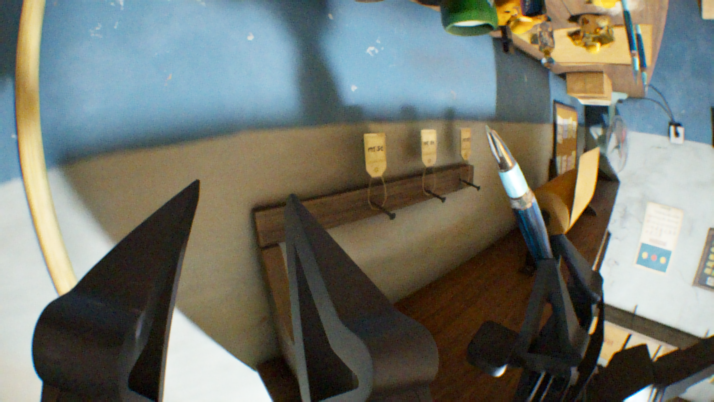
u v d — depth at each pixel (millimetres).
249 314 311
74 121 179
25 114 122
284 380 297
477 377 264
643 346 141
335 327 67
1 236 144
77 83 173
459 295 433
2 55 113
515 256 527
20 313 158
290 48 278
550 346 142
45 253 148
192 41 224
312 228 93
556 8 278
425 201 438
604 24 239
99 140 197
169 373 265
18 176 152
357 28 316
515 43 495
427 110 405
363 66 331
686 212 663
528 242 139
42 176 143
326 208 320
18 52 104
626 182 1005
